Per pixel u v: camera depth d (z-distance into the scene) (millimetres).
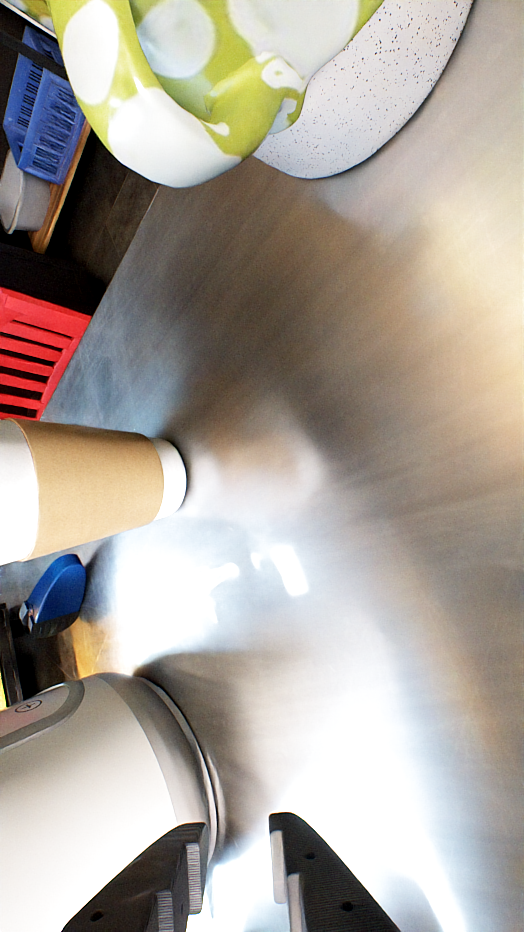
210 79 102
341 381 151
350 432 150
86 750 192
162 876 62
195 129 87
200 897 69
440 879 137
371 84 111
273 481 176
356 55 104
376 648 148
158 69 100
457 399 124
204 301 200
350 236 145
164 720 218
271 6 88
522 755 118
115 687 229
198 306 203
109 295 261
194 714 227
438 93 122
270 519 179
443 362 126
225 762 211
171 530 231
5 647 379
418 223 129
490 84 113
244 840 204
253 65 99
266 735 189
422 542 134
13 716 205
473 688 126
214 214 191
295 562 171
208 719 218
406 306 133
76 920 56
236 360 187
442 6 106
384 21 100
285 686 179
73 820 171
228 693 206
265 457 179
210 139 90
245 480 188
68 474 165
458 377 123
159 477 199
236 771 205
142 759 198
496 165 113
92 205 1959
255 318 178
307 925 53
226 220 186
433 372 128
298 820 73
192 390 210
